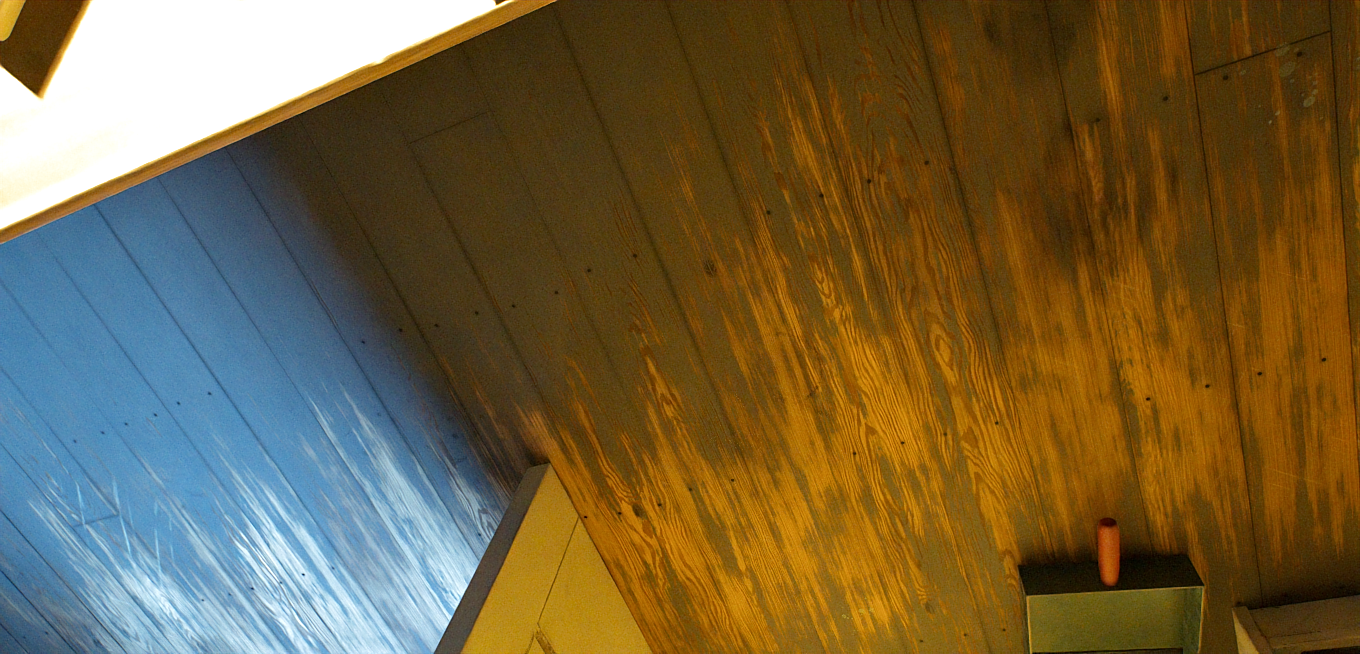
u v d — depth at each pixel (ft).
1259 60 2.988
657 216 3.652
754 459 4.168
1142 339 3.541
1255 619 4.034
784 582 4.513
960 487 4.040
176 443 4.803
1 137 0.929
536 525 4.059
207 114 0.872
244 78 0.846
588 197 3.666
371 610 5.195
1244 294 3.381
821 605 4.546
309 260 4.065
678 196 3.593
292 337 4.303
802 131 3.376
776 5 3.173
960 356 3.719
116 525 5.230
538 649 3.856
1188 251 3.339
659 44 3.313
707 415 4.093
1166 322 3.489
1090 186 3.285
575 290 3.893
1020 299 3.549
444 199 3.789
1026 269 3.485
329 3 0.796
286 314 4.241
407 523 4.788
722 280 3.742
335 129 3.720
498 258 3.883
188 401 4.634
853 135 3.349
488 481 4.534
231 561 5.204
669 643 4.884
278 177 3.881
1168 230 3.315
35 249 4.321
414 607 5.114
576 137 3.548
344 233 3.961
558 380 4.146
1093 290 3.478
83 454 4.979
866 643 4.620
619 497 4.430
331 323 4.219
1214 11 2.941
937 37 3.131
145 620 5.638
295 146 3.792
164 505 5.067
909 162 3.361
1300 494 3.754
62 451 4.998
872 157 3.377
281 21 0.812
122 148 0.909
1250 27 2.946
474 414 4.335
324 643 5.427
